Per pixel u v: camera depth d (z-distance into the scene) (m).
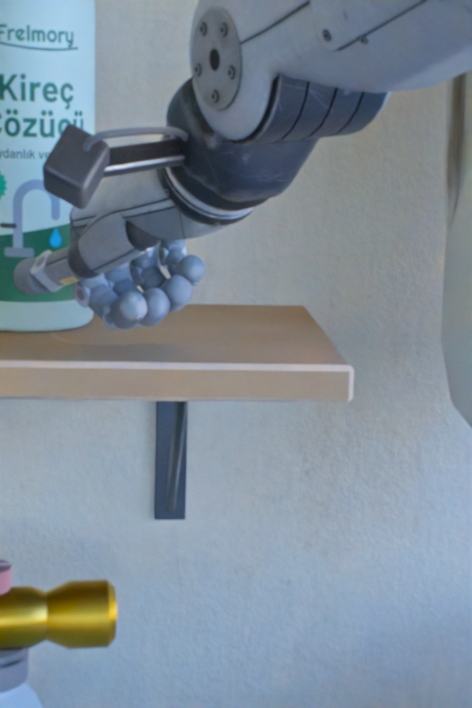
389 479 0.957
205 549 0.958
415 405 0.947
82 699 0.975
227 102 0.541
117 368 0.717
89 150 0.541
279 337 0.802
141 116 0.892
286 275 0.921
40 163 0.770
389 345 0.937
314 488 0.955
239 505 0.953
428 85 0.499
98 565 0.955
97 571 0.956
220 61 0.541
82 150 0.541
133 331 0.807
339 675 0.986
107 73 0.885
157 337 0.791
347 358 0.937
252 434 0.943
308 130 0.554
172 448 0.839
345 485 0.956
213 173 0.589
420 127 0.907
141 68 0.886
